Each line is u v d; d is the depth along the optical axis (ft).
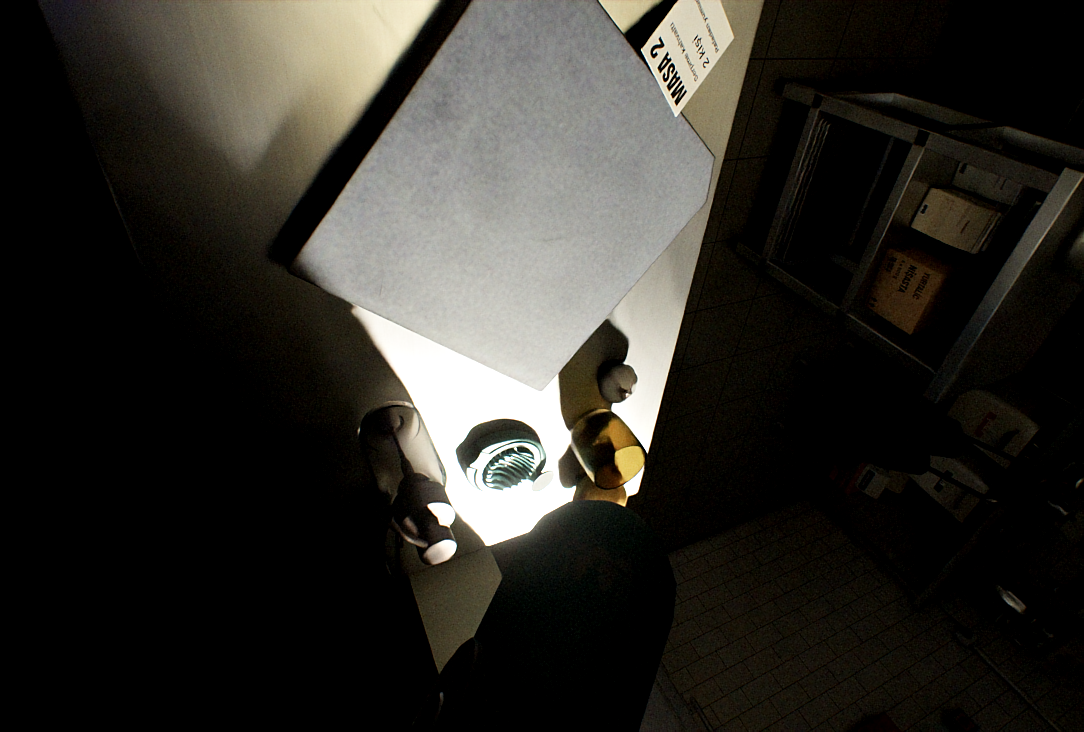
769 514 12.519
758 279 7.663
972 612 11.049
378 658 9.023
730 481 10.879
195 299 1.484
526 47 1.385
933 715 9.495
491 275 1.728
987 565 10.292
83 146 3.733
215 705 7.869
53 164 3.719
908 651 10.327
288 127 1.348
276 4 1.206
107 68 1.147
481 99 1.410
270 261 1.512
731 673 9.762
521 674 0.272
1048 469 8.684
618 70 1.524
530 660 0.275
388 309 1.640
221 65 1.225
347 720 9.746
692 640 10.159
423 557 1.597
